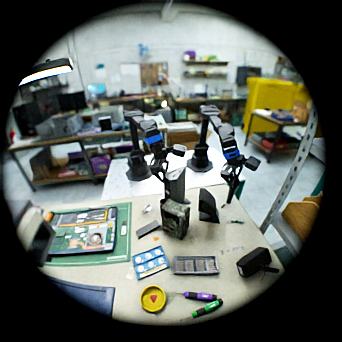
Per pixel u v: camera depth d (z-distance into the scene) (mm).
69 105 2005
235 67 3884
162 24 3141
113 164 1151
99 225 623
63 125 1573
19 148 1581
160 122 1864
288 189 460
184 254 517
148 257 511
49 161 2124
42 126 1531
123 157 2025
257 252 441
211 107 785
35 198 1862
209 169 1009
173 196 611
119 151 2373
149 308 369
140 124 574
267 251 436
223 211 675
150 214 685
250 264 411
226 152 566
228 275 439
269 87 2718
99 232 590
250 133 3304
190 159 1139
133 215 684
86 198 1852
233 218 636
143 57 3451
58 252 504
